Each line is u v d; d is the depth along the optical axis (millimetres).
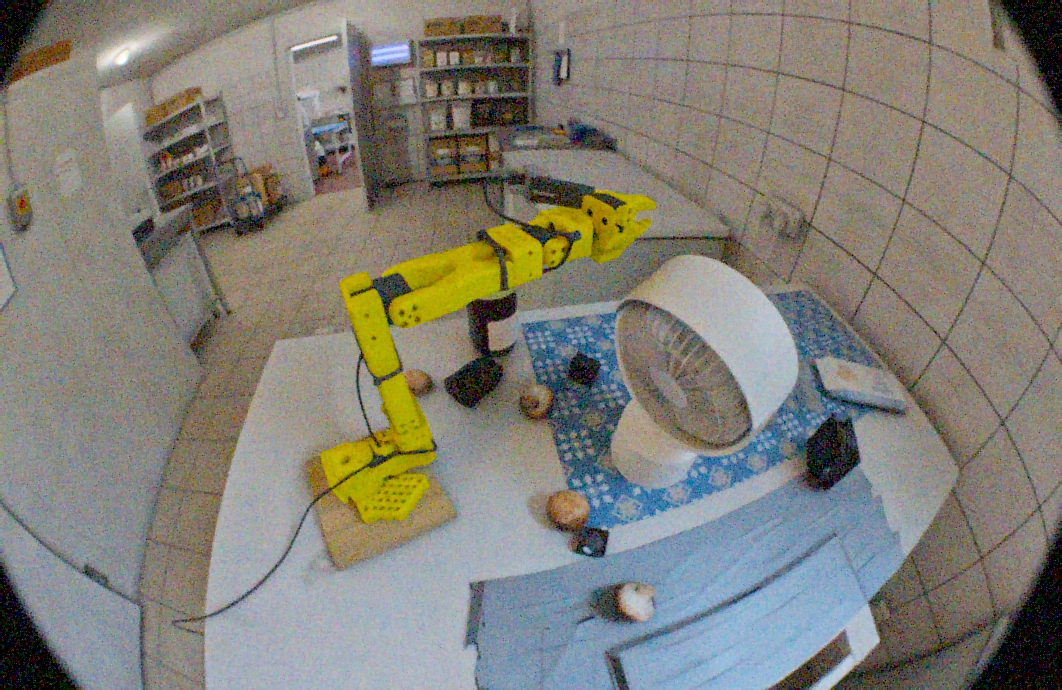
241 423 1370
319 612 255
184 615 585
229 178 3380
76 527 356
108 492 628
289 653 206
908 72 291
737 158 987
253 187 3116
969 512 219
